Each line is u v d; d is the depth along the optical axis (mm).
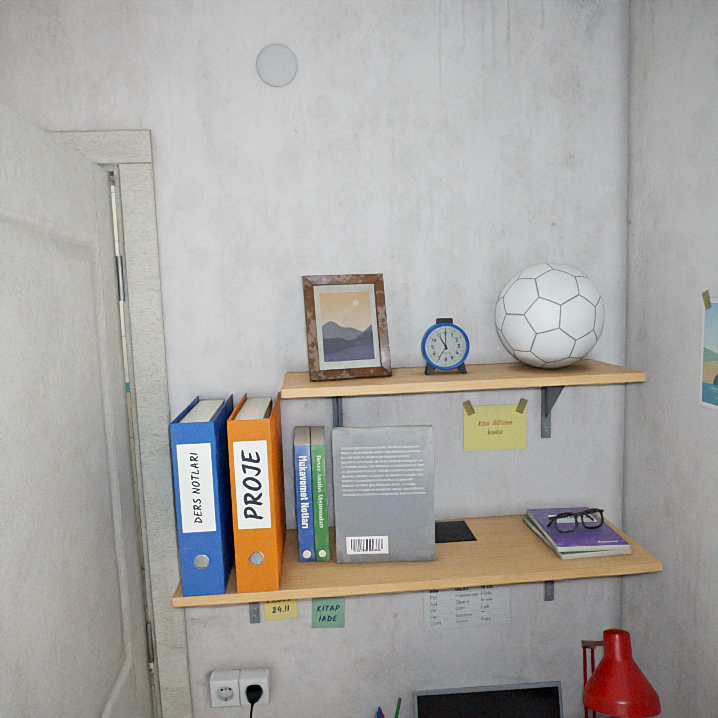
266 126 1292
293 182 1310
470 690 1314
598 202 1368
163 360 1318
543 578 1147
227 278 1321
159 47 1257
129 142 1262
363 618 1434
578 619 1480
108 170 1276
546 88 1331
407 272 1351
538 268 1220
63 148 1006
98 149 1258
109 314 1226
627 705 1081
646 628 1364
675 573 1244
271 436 1087
